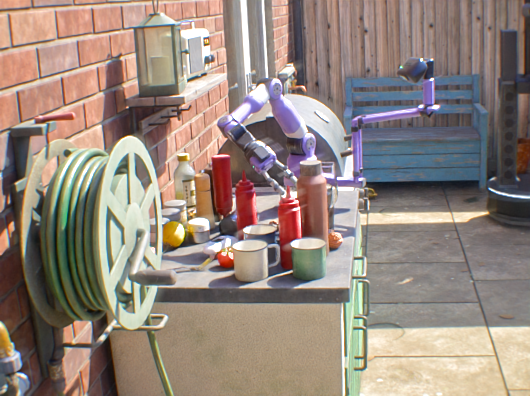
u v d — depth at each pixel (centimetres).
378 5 602.5
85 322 174.8
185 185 236.8
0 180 135.7
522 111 608.0
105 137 190.6
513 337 333.3
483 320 353.5
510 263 424.3
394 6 601.4
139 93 198.9
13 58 140.8
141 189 151.5
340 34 612.8
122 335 183.9
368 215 534.0
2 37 136.1
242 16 416.6
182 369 184.0
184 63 223.6
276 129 261.6
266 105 306.9
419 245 465.6
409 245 466.8
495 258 433.9
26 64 146.3
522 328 341.4
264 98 215.2
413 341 337.6
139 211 147.1
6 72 138.0
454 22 597.5
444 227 497.3
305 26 615.5
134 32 194.7
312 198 187.0
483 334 338.9
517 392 286.2
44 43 155.5
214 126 319.7
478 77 596.1
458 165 573.7
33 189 133.2
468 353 322.0
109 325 166.6
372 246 469.2
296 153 233.7
